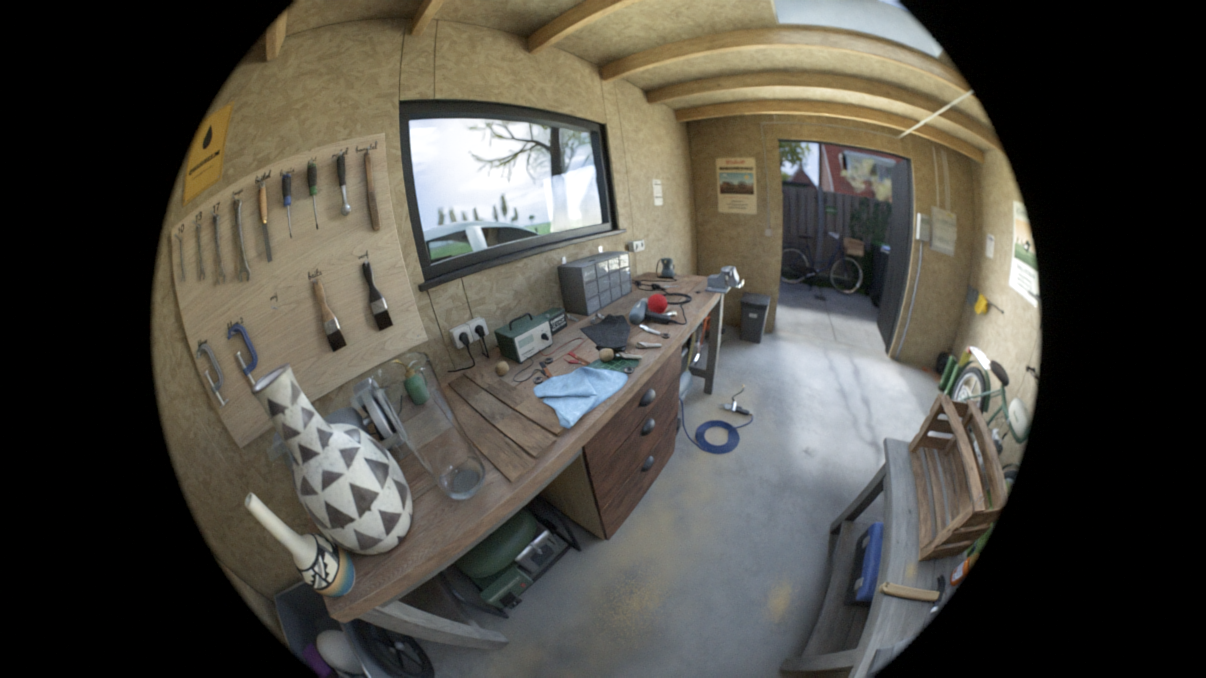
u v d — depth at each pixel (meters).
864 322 2.415
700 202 2.558
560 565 0.913
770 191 2.038
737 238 2.471
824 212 3.340
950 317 0.980
